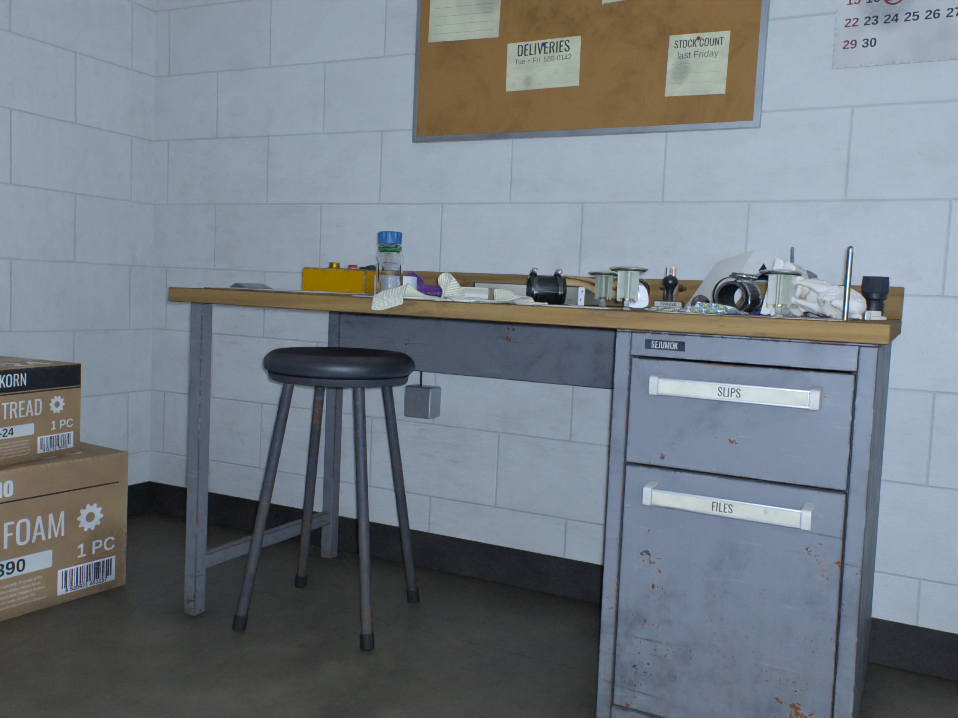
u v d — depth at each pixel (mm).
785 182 2010
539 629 2069
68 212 2613
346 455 2593
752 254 1926
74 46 2595
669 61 2095
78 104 2619
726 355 1476
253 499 2760
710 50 2052
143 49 2814
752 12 2008
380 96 2484
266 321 2705
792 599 1447
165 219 2873
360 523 1928
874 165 1927
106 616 2042
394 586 2320
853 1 1929
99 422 2763
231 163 2739
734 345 1470
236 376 2769
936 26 1861
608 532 1583
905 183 1902
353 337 2464
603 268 2212
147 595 2184
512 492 2354
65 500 2099
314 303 1817
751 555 1473
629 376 1556
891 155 1911
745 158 2047
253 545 1988
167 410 2908
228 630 1987
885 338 1339
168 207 2865
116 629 1970
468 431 2406
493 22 2296
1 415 1999
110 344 2779
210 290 1942
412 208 2454
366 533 1928
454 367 2323
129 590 2214
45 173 2538
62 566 2107
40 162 2522
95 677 1735
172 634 1953
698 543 1512
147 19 2821
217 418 2812
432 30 2378
